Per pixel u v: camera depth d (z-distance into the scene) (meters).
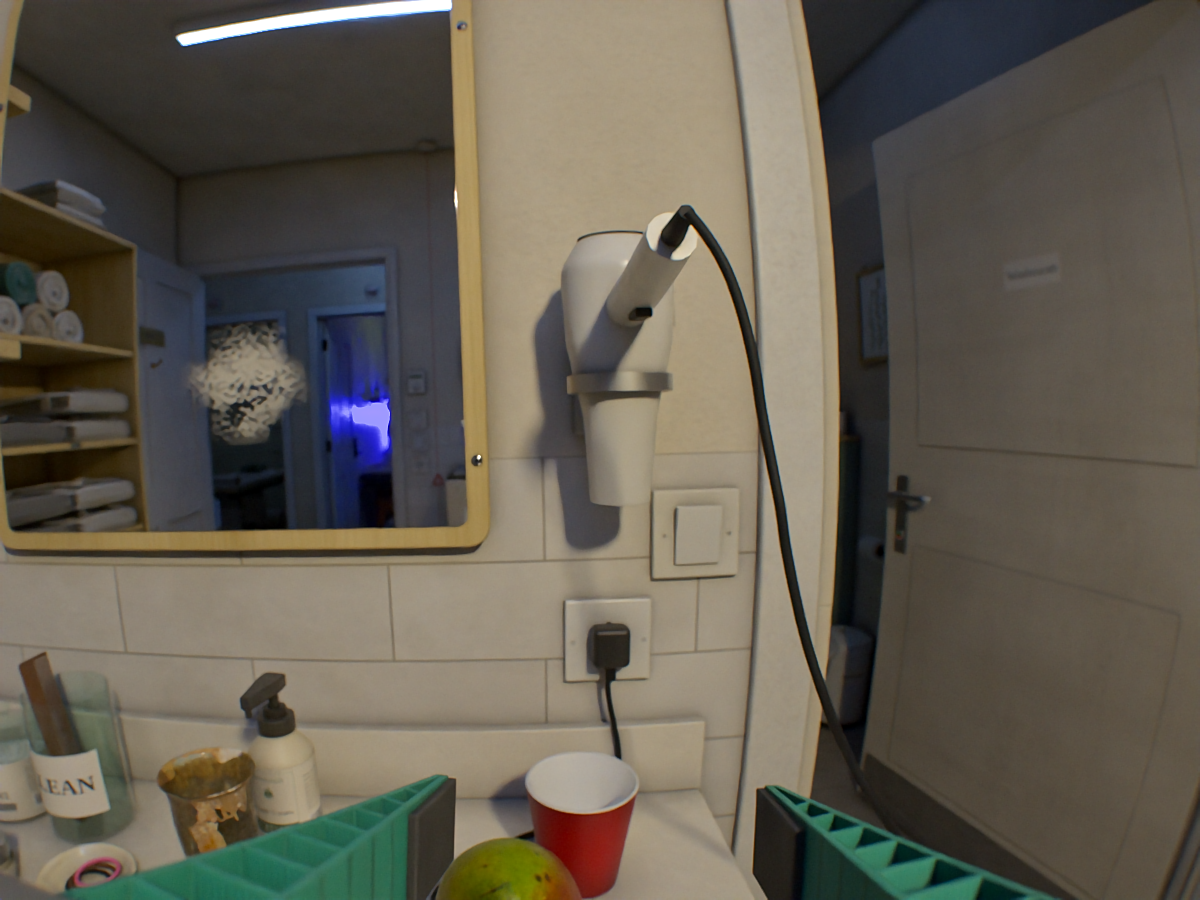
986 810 1.231
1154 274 0.818
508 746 0.605
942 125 1.286
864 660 2.151
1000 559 1.259
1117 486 0.948
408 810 0.111
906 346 1.543
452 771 0.610
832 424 0.575
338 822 0.098
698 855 0.497
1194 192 0.703
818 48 1.908
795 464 0.567
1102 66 0.818
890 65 1.777
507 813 0.585
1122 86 0.789
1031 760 1.120
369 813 0.105
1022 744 1.152
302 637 0.619
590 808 0.513
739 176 0.555
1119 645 0.929
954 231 1.315
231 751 0.498
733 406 0.578
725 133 0.551
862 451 2.301
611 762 0.506
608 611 0.594
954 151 1.268
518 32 0.549
